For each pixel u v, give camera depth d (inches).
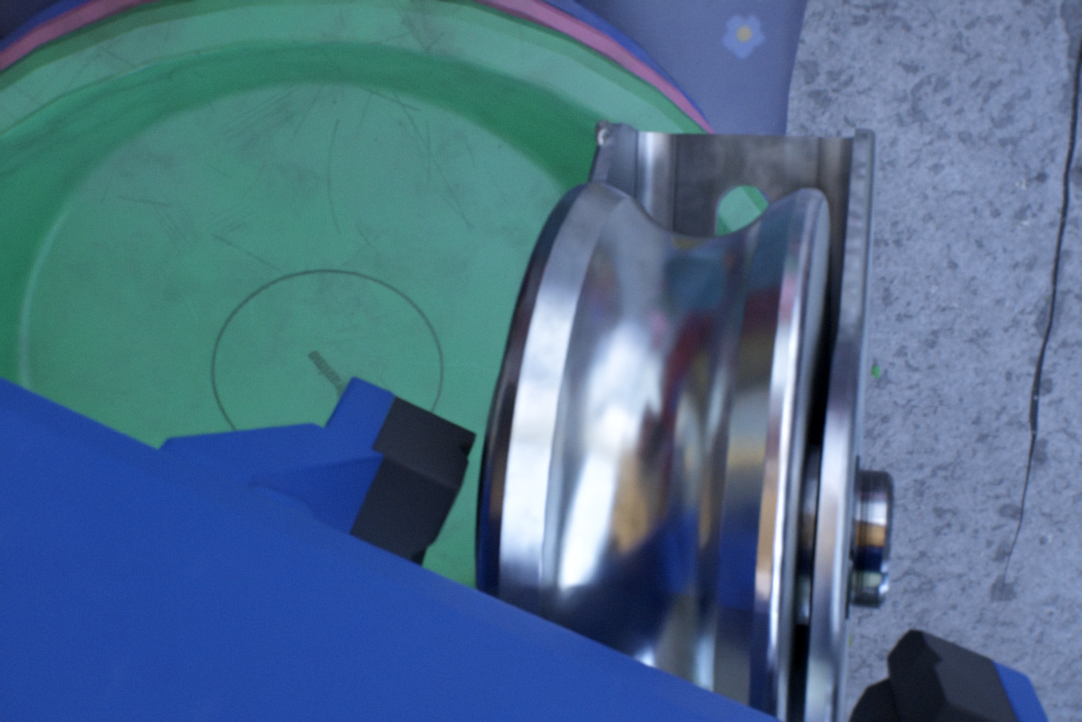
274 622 3.25
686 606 4.93
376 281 17.81
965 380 60.14
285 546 3.55
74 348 17.68
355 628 3.37
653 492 5.04
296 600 3.37
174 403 18.29
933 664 5.67
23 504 3.21
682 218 8.08
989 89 53.25
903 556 64.78
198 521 3.48
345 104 16.58
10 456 3.35
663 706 3.66
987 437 61.93
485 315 18.29
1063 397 61.43
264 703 2.97
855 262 6.55
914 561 65.05
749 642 4.71
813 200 5.63
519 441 4.98
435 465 5.20
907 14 51.23
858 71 52.13
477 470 19.51
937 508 63.60
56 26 13.54
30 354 17.63
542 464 4.98
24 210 15.83
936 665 5.57
